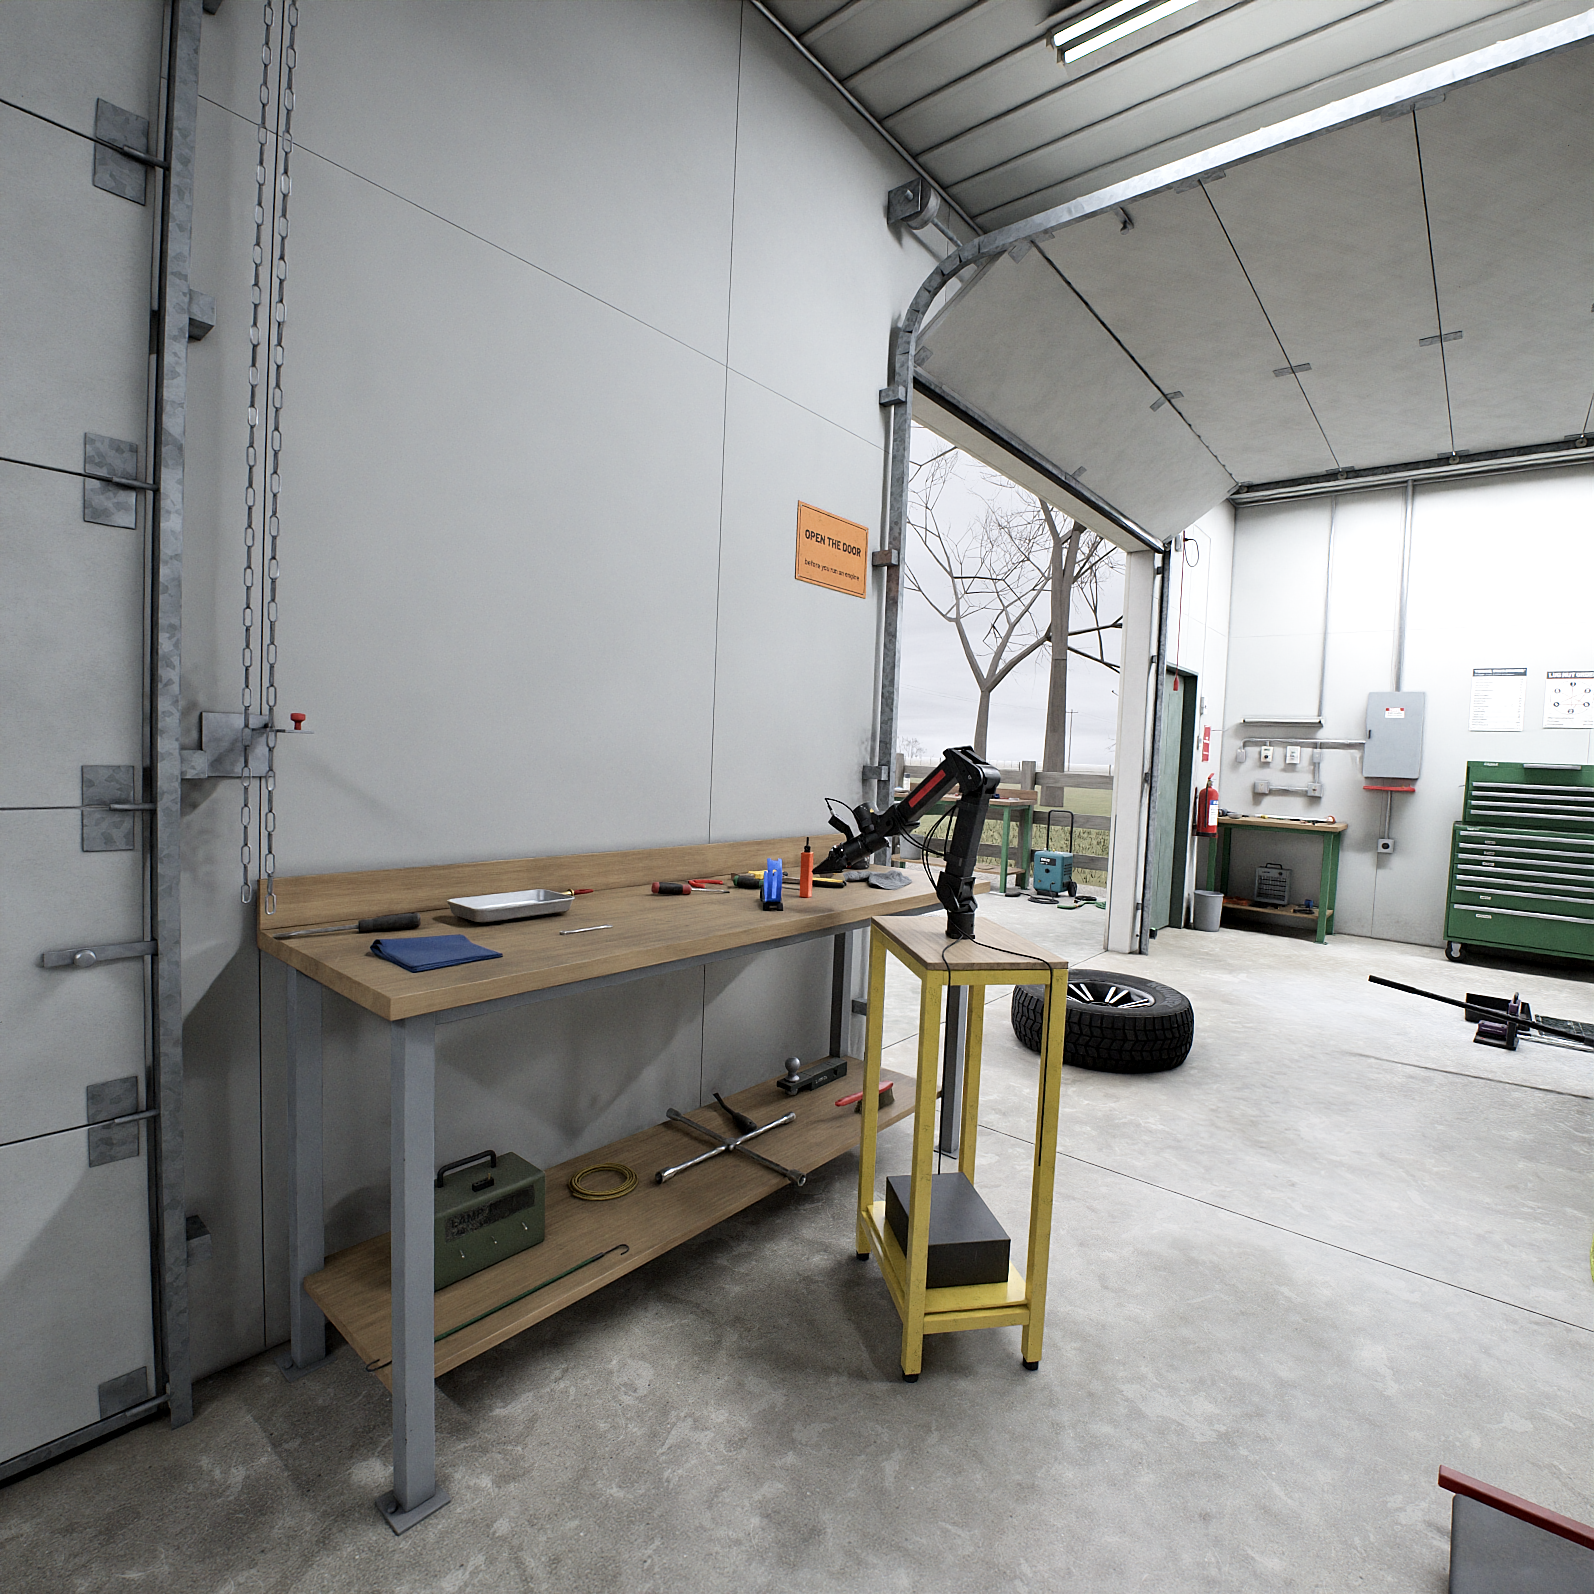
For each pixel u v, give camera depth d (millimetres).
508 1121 2085
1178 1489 1448
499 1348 1736
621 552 2239
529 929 1722
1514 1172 2676
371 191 1687
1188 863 6670
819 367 2811
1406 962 5729
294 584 1636
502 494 1964
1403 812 6387
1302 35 2491
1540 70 1989
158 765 1404
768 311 2606
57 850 1338
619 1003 2335
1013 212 3442
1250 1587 1265
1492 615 6011
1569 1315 1944
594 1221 1885
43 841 1323
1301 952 5937
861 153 2909
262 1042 1643
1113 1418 1611
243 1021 1615
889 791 3126
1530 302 3004
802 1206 2354
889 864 3158
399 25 1699
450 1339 1482
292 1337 1653
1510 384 3651
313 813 1692
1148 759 5726
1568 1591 1144
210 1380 1593
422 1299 1336
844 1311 1909
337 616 1702
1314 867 6784
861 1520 1371
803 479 2787
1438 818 6243
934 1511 1393
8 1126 1307
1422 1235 2292
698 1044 2583
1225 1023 4206
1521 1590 1147
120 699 1390
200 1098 1564
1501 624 5978
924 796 1922
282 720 1636
